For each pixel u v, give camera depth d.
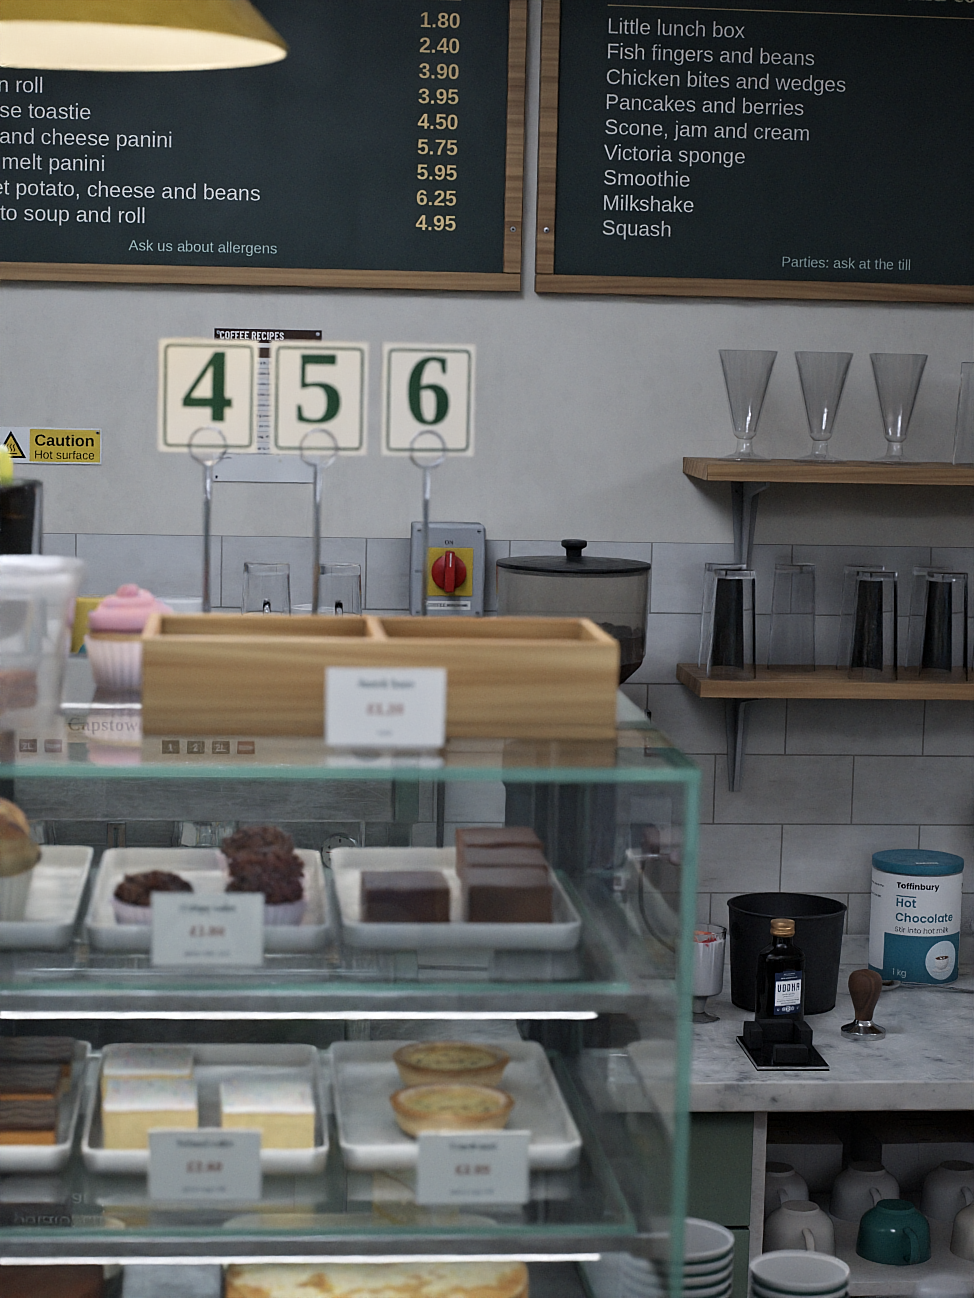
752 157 3.697
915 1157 3.694
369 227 3.662
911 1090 3.241
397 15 3.632
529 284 3.703
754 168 3.699
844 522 3.782
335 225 3.657
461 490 3.728
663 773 1.544
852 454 3.772
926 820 3.844
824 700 3.810
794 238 3.716
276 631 1.753
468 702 1.637
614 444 3.740
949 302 3.738
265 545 3.713
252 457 3.694
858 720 3.818
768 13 3.676
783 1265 2.171
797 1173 3.592
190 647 1.617
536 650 1.637
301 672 1.625
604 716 1.645
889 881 3.711
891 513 3.787
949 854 3.780
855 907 3.850
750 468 3.559
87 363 3.662
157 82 3.613
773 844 3.828
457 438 1.923
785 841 3.829
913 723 3.826
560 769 1.539
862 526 3.785
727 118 3.688
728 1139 3.271
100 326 3.657
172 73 3.614
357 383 1.899
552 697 1.641
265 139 3.635
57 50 1.811
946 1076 3.261
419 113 3.650
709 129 3.688
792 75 3.689
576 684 1.641
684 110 3.681
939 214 3.730
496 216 3.676
